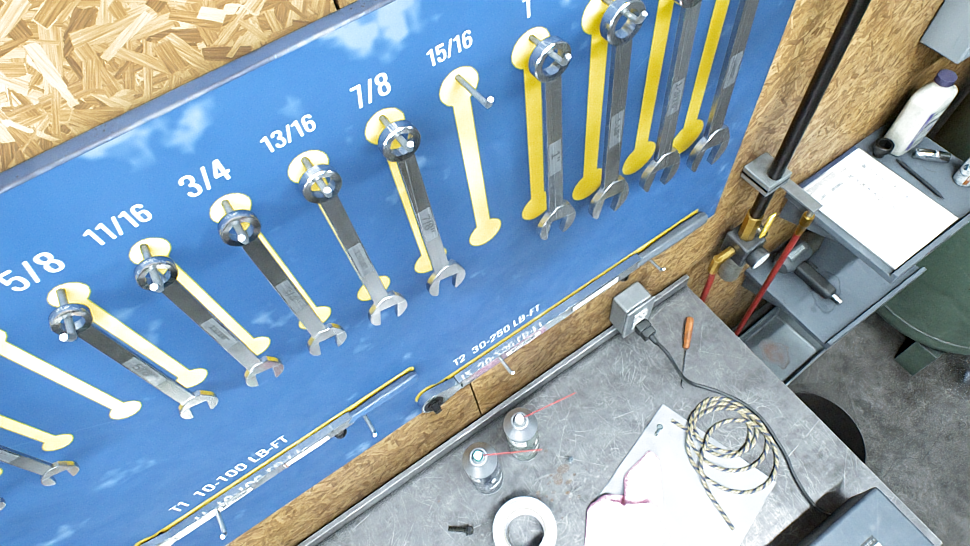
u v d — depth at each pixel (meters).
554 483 1.283
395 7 0.464
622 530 1.210
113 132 0.410
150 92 0.422
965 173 1.424
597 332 1.402
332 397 0.844
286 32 0.448
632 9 0.587
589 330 1.358
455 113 0.585
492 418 1.341
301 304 0.593
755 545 1.194
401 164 0.539
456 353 0.981
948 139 1.704
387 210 0.628
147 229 0.476
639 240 1.095
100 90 0.402
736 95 0.909
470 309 0.898
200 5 0.401
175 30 0.403
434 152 0.607
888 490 1.225
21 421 0.541
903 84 1.419
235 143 0.467
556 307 1.073
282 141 0.491
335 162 0.540
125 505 0.734
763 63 0.886
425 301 0.805
